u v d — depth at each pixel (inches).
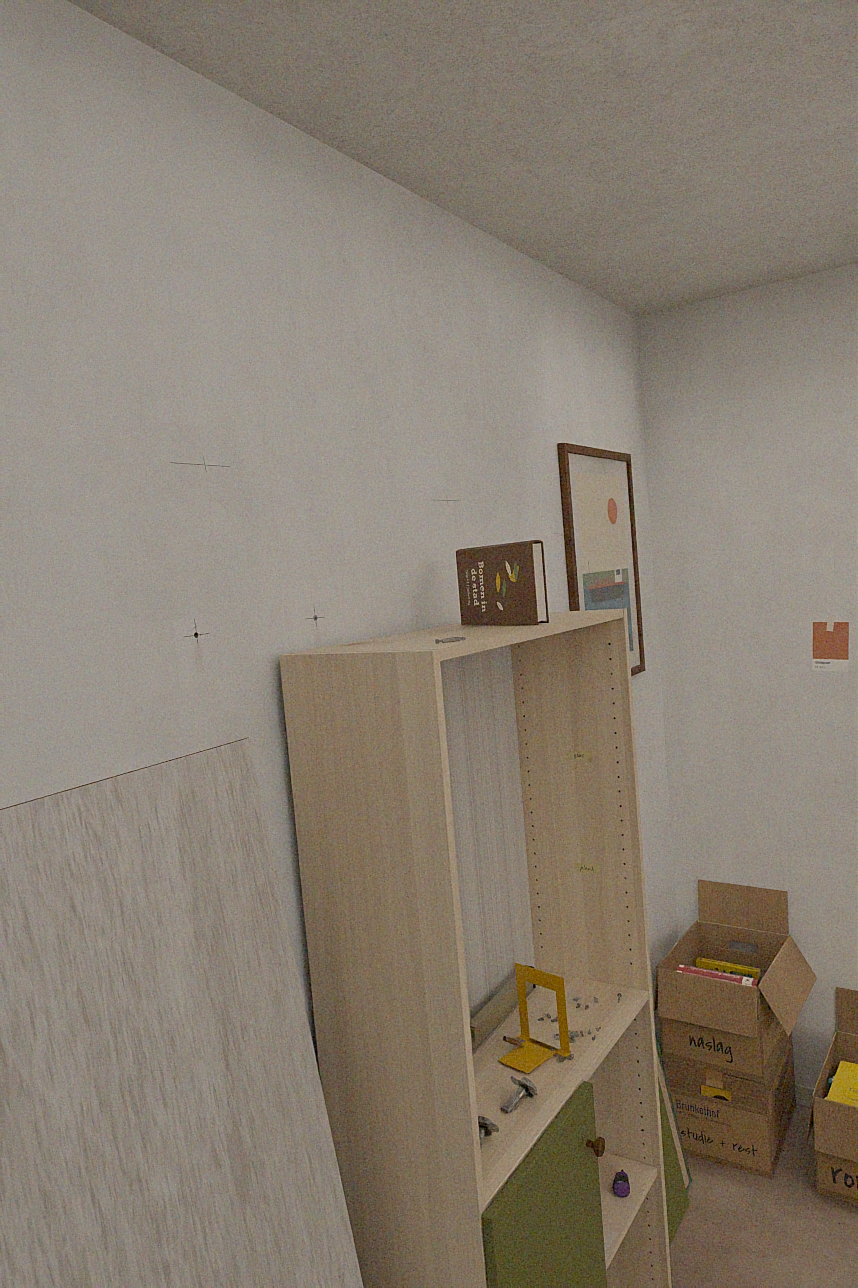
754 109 61.05
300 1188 50.09
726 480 108.33
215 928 48.29
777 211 80.43
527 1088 60.72
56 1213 38.63
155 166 48.17
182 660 48.76
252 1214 47.10
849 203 80.04
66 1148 39.48
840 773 105.01
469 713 71.93
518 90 55.88
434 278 71.86
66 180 43.51
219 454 51.51
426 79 53.70
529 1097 60.95
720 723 112.24
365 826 51.80
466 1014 49.70
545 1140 56.37
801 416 102.80
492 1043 68.29
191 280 50.10
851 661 102.91
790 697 107.15
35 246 42.00
